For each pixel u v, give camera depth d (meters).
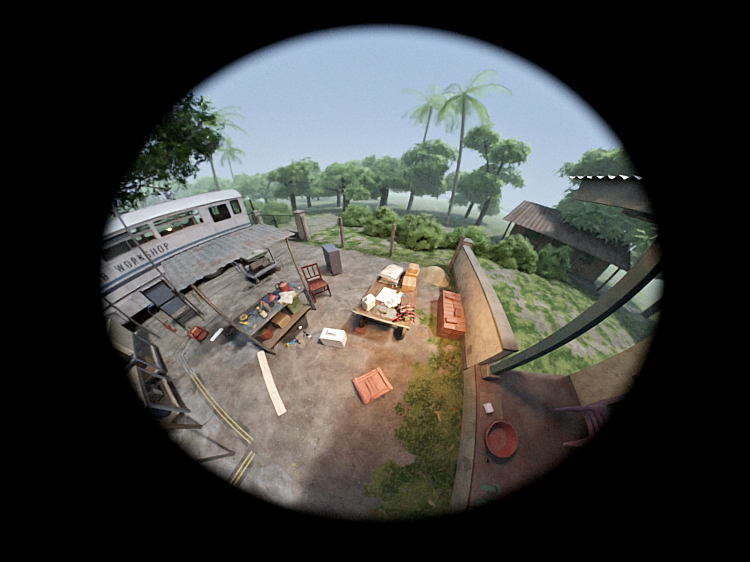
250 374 1.493
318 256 4.834
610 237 3.024
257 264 3.177
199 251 1.007
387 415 1.320
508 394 1.167
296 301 2.415
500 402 1.103
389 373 1.824
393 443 1.024
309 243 5.856
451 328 2.143
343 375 1.750
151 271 1.573
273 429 0.972
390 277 2.484
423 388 1.632
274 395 1.324
